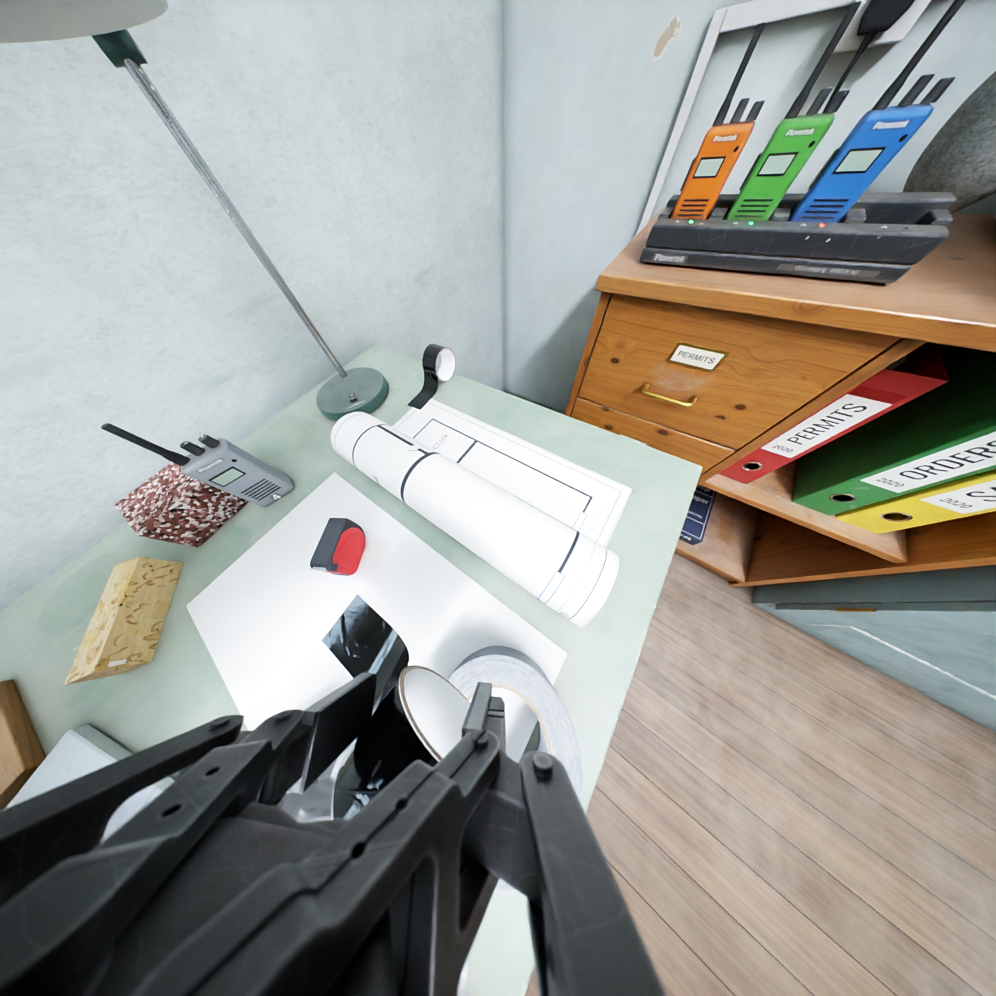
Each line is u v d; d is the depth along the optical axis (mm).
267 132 336
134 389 347
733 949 534
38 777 216
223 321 385
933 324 273
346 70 366
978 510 409
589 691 214
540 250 763
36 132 232
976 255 319
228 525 351
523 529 222
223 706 239
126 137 265
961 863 555
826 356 348
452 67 470
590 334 515
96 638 245
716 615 842
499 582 269
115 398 338
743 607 845
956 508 423
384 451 292
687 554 895
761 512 925
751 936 539
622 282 406
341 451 329
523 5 476
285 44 315
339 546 257
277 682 242
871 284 313
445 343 808
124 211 283
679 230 363
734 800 637
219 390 419
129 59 207
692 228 355
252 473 313
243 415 462
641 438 635
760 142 441
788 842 595
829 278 325
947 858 560
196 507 315
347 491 354
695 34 406
